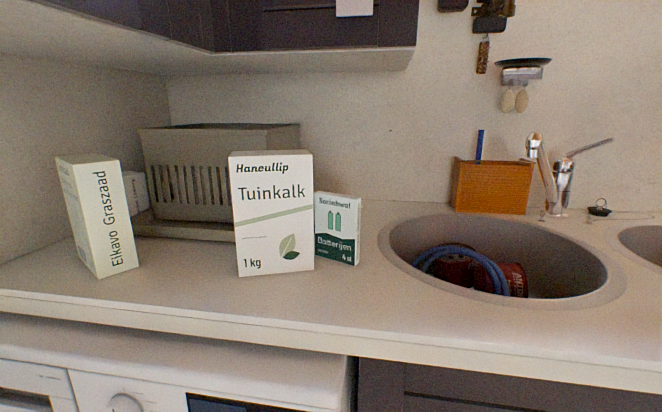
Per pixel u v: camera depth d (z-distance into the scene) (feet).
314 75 2.917
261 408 1.311
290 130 2.722
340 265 1.836
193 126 2.942
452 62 2.699
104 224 1.658
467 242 2.705
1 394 1.701
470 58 2.668
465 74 2.707
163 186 2.551
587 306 1.452
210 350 1.448
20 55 1.912
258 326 1.393
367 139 2.996
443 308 1.444
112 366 1.389
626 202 2.770
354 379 2.061
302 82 2.952
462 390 1.391
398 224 2.456
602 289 1.585
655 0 2.361
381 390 1.463
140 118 2.867
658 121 2.567
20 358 1.480
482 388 1.371
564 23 2.493
